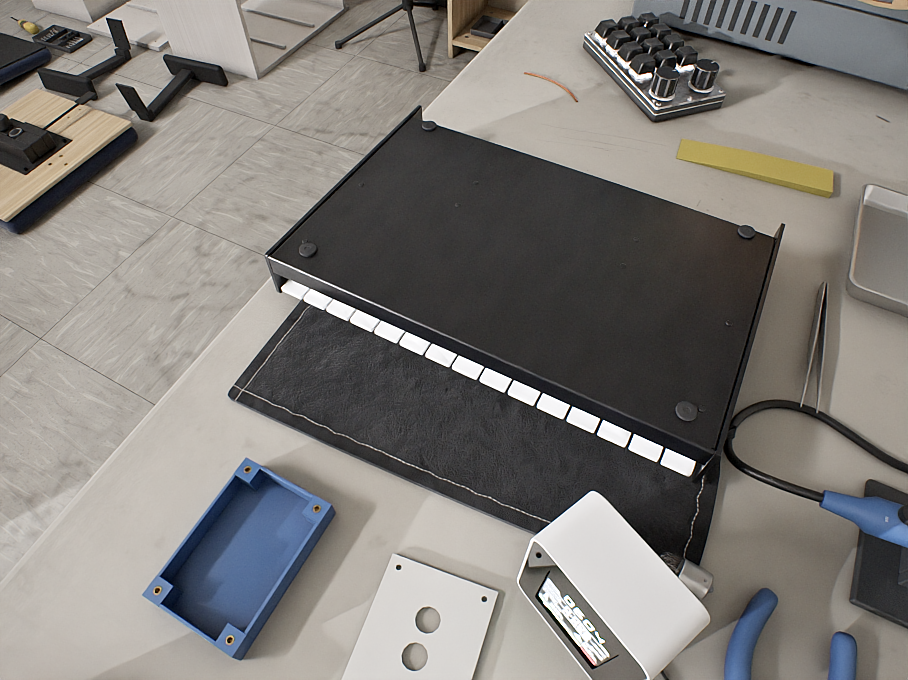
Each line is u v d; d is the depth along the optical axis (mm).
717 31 622
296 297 419
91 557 330
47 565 327
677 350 351
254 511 344
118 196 1612
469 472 354
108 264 1463
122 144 1698
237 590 318
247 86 1916
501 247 402
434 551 331
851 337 413
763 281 385
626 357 348
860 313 425
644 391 334
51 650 301
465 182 444
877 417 376
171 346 1315
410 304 372
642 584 233
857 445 364
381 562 328
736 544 331
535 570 272
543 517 338
